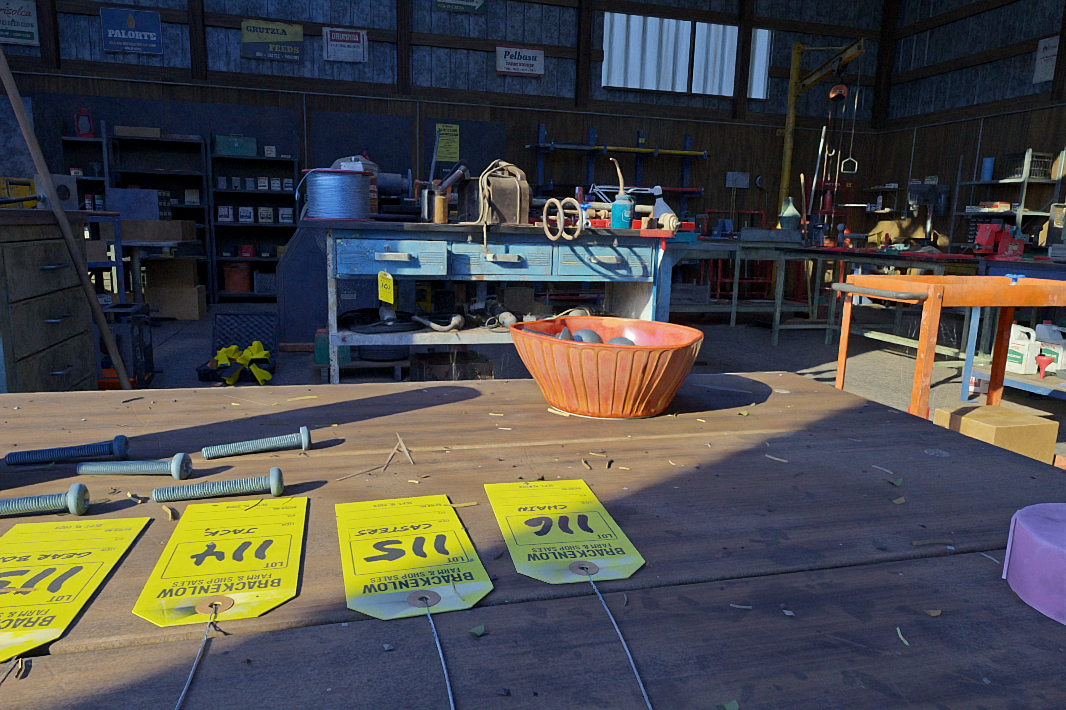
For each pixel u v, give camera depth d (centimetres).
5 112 550.0
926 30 956.7
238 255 837.2
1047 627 28.8
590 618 28.4
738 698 23.9
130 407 56.8
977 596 31.1
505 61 888.6
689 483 43.7
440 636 26.9
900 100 1003.3
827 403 64.9
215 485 39.0
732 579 32.6
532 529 36.2
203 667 24.7
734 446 51.4
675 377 56.3
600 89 929.8
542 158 895.5
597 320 68.9
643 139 928.7
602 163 928.7
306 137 832.8
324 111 832.3
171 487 38.8
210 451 45.4
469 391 65.5
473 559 32.8
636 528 37.0
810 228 752.7
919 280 271.5
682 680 24.7
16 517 36.1
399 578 30.9
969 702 24.0
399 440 50.3
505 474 44.4
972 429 260.1
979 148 858.9
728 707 23.2
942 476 46.3
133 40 784.0
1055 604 29.2
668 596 30.3
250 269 819.0
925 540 36.1
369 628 27.3
